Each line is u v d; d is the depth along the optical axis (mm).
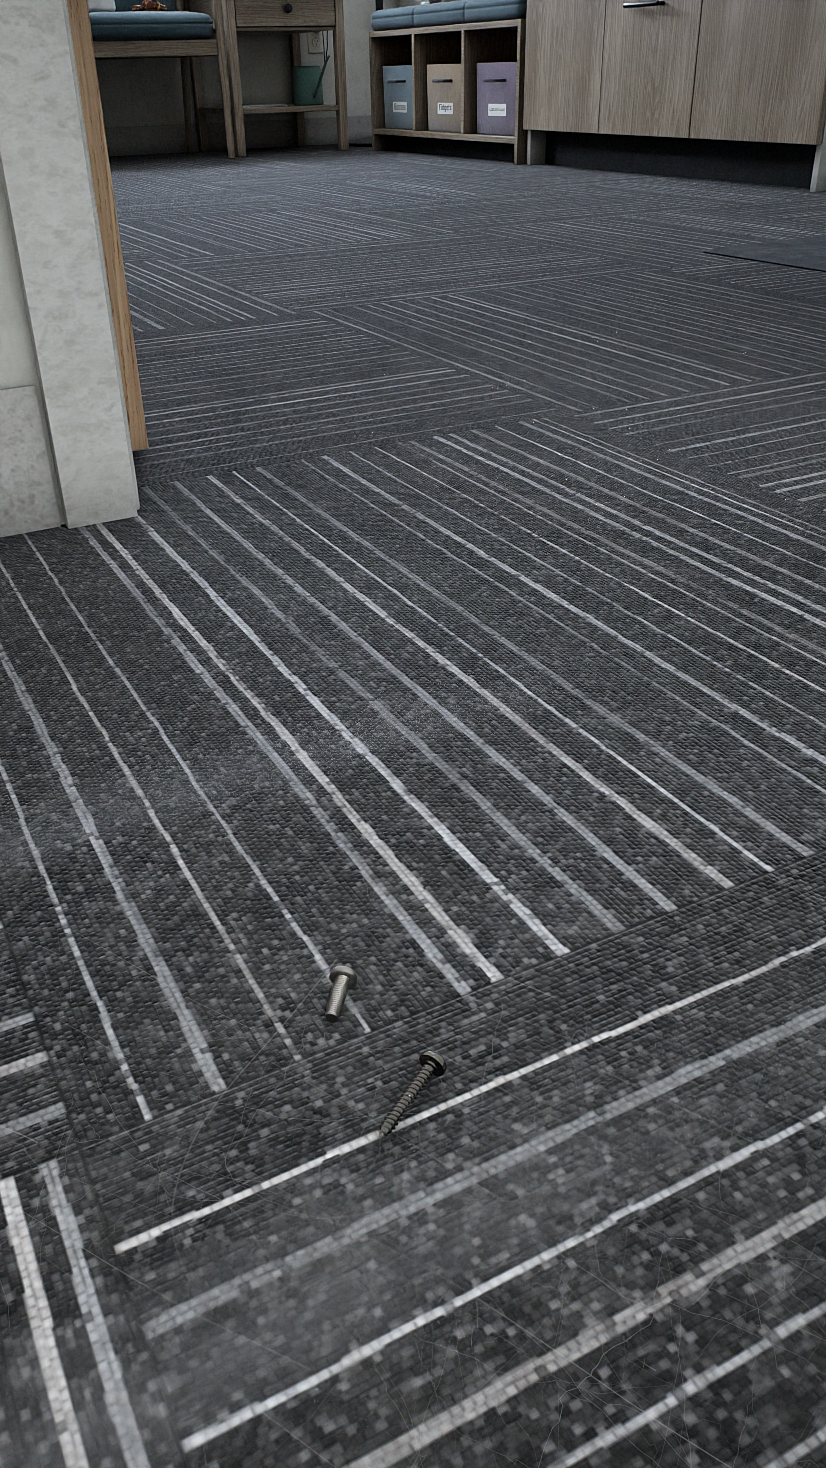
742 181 2950
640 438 966
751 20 2698
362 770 519
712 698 570
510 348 1286
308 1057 369
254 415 1061
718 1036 373
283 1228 315
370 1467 260
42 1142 342
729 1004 385
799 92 2631
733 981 395
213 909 435
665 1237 309
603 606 669
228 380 1184
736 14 2733
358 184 3168
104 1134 344
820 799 490
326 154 4333
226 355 1289
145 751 538
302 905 436
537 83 3460
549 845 466
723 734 539
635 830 473
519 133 3606
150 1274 303
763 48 2689
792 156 2790
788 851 458
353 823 483
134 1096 357
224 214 2578
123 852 469
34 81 674
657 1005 385
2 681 604
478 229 2230
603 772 513
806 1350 281
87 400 772
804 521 784
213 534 790
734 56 2771
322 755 531
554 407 1060
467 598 684
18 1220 319
